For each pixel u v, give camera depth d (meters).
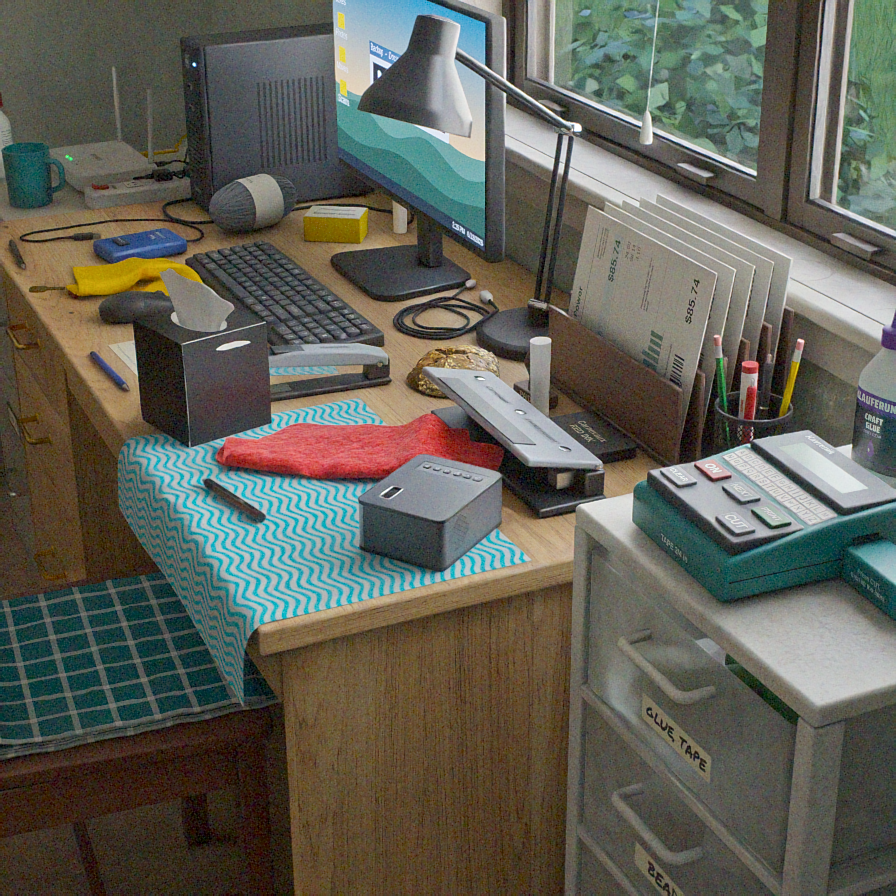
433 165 2.330
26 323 2.629
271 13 3.394
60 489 2.637
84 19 3.653
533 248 2.517
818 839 1.303
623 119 2.405
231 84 2.685
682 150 2.270
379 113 1.911
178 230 2.692
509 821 1.820
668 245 1.925
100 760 1.900
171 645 2.092
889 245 1.911
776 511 1.410
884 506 1.410
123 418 2.021
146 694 1.993
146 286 2.438
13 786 1.881
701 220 1.988
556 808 1.842
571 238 2.402
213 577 1.677
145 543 1.888
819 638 1.335
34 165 2.863
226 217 2.626
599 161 2.384
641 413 1.914
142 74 3.751
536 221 2.492
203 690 1.995
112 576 2.275
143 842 2.474
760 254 1.889
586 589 1.568
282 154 2.766
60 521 2.682
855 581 1.395
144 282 2.455
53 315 2.344
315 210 2.647
